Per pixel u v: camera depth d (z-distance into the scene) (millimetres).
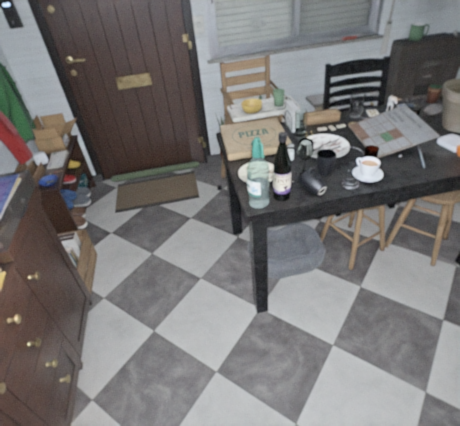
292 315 1896
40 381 1313
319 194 1463
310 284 2046
